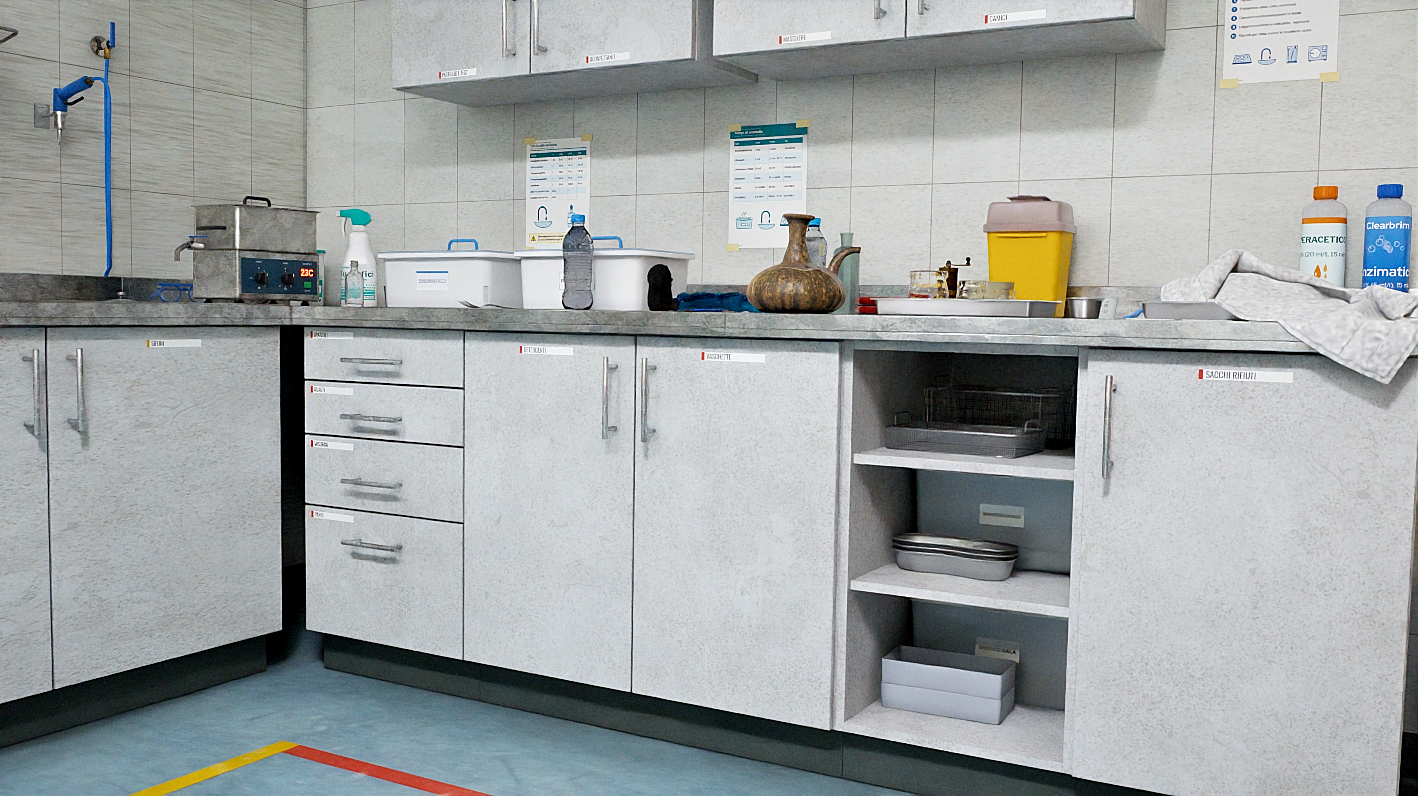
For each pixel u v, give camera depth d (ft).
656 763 8.307
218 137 11.744
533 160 11.270
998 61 9.108
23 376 8.119
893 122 9.587
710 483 8.212
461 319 9.027
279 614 10.067
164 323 8.886
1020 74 9.091
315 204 12.644
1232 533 6.650
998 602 7.408
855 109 9.734
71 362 8.406
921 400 8.823
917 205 9.527
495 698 9.456
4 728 8.316
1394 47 7.908
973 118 9.279
